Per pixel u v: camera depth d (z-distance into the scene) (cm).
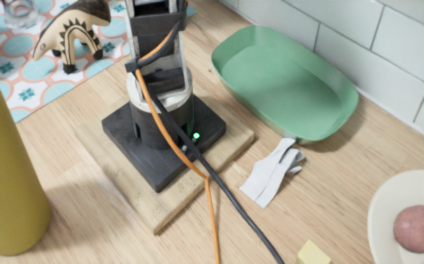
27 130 59.7
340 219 51.0
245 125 58.8
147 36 46.9
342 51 65.5
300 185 54.1
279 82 66.6
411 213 47.6
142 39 46.8
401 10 55.1
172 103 49.2
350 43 63.7
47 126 60.3
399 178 52.8
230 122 59.2
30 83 65.9
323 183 54.4
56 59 70.0
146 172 51.1
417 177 53.1
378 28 58.9
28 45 72.3
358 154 57.8
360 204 52.4
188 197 51.1
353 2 60.2
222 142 56.6
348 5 61.1
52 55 70.6
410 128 61.3
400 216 48.2
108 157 54.6
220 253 47.7
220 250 47.9
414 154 58.0
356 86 66.3
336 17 63.6
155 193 51.0
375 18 58.6
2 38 73.5
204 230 49.5
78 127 58.0
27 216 45.2
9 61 69.4
